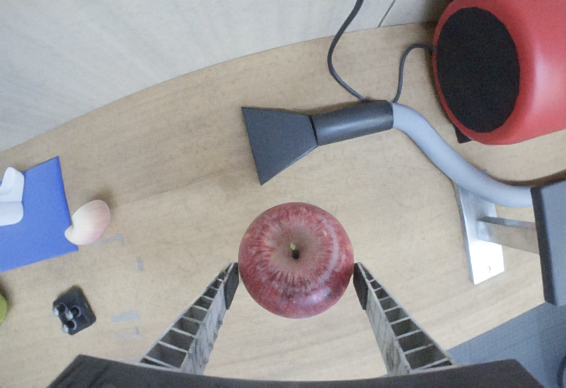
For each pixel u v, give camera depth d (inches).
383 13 13.17
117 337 14.45
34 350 14.30
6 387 14.29
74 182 14.29
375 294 5.70
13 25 6.87
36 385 14.33
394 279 14.82
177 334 4.31
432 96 14.76
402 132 14.74
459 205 14.64
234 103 14.49
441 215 14.85
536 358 52.02
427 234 14.84
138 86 13.89
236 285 6.90
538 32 7.23
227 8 10.02
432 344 3.88
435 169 14.81
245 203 14.57
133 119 14.35
